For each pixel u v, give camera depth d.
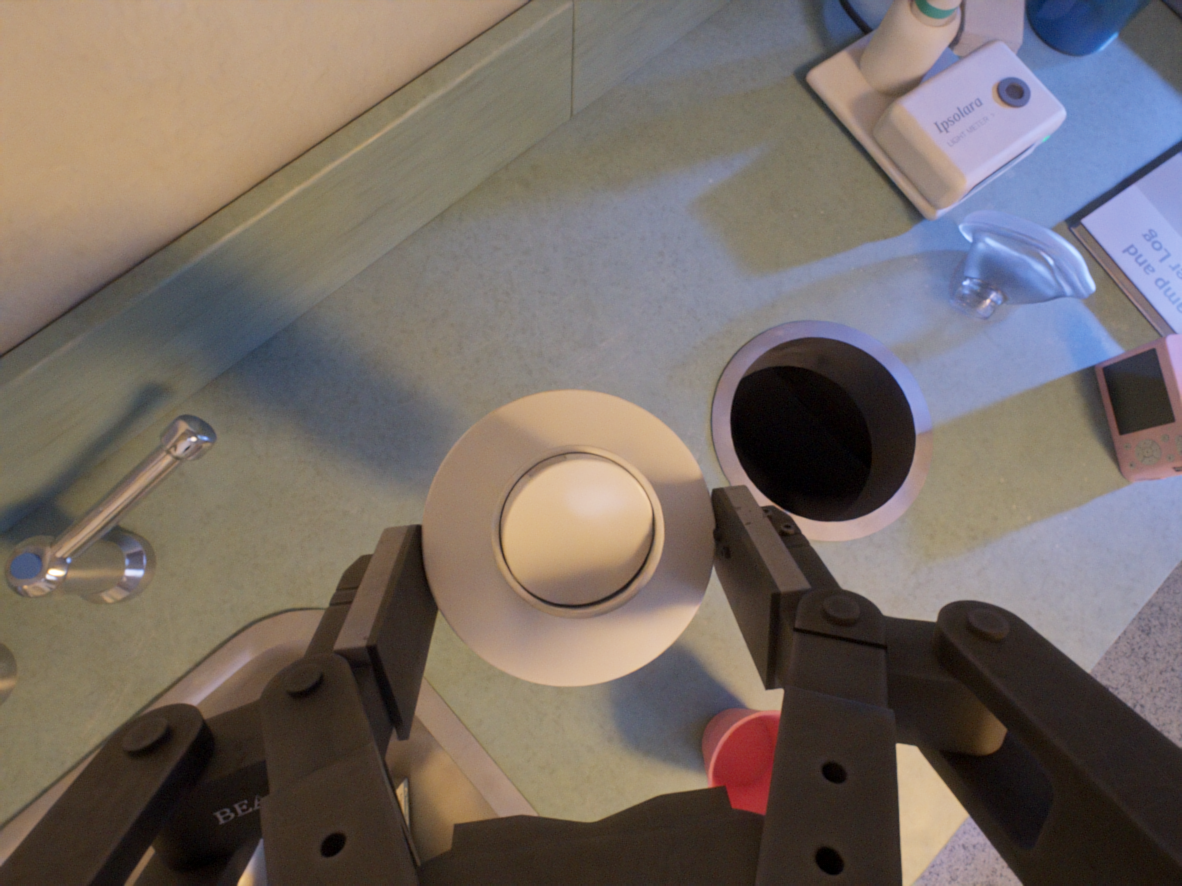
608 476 0.089
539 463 0.094
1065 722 0.069
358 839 0.059
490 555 0.119
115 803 0.070
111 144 0.269
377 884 0.055
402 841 0.058
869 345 0.450
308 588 0.390
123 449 0.399
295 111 0.321
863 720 0.066
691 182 0.469
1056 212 0.487
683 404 0.433
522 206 0.455
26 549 0.319
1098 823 0.063
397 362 0.424
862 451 0.735
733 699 0.395
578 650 0.119
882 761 0.062
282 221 0.346
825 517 0.829
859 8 0.514
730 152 0.477
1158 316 0.467
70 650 0.373
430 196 0.423
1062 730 0.068
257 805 0.082
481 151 0.425
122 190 0.288
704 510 0.127
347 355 0.422
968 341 0.459
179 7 0.247
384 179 0.378
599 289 0.446
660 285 0.450
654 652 0.122
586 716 0.386
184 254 0.324
